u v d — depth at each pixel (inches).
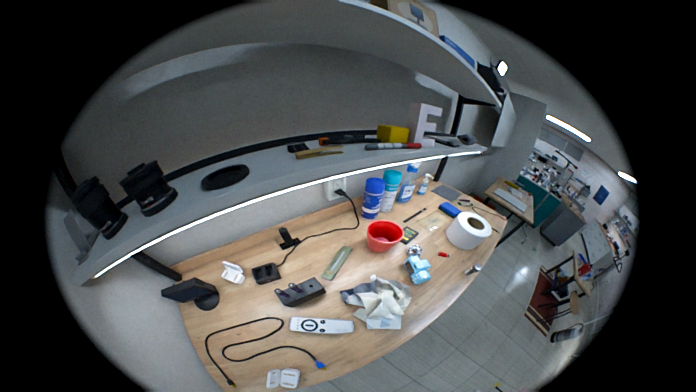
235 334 10.32
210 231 16.15
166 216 4.56
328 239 21.74
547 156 67.79
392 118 18.01
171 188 5.51
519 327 22.60
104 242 2.67
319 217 23.78
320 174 7.79
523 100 25.76
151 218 4.45
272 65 6.47
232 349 8.62
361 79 11.22
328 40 3.93
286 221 21.36
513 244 57.15
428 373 19.39
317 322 11.94
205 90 5.63
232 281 15.00
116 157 3.84
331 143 10.52
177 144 7.87
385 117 17.38
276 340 10.61
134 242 3.60
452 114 23.14
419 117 9.45
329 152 8.99
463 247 19.35
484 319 31.52
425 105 8.57
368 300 12.39
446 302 13.69
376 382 19.30
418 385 15.80
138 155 5.66
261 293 15.02
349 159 8.33
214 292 12.82
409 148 11.04
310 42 4.09
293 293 13.05
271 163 8.18
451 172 45.14
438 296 14.47
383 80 12.13
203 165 8.97
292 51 5.65
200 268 16.61
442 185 34.86
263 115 10.64
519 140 47.28
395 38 2.99
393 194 22.97
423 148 11.73
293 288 11.32
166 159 8.02
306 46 5.48
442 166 32.06
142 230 3.81
